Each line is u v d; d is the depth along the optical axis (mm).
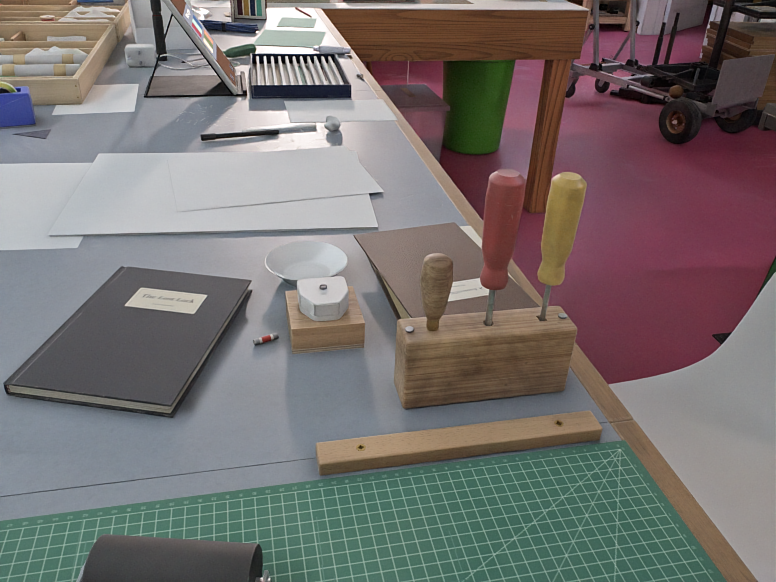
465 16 2595
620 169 3644
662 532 500
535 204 3092
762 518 1053
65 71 1464
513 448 568
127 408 594
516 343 597
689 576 469
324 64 1633
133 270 774
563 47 2736
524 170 3578
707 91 4087
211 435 573
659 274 2660
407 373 589
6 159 1091
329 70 1655
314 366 659
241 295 737
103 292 732
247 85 1527
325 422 592
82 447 556
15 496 510
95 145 1161
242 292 742
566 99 4809
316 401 616
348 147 1200
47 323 705
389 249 818
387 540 485
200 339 665
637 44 6628
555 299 2470
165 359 635
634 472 551
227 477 534
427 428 591
